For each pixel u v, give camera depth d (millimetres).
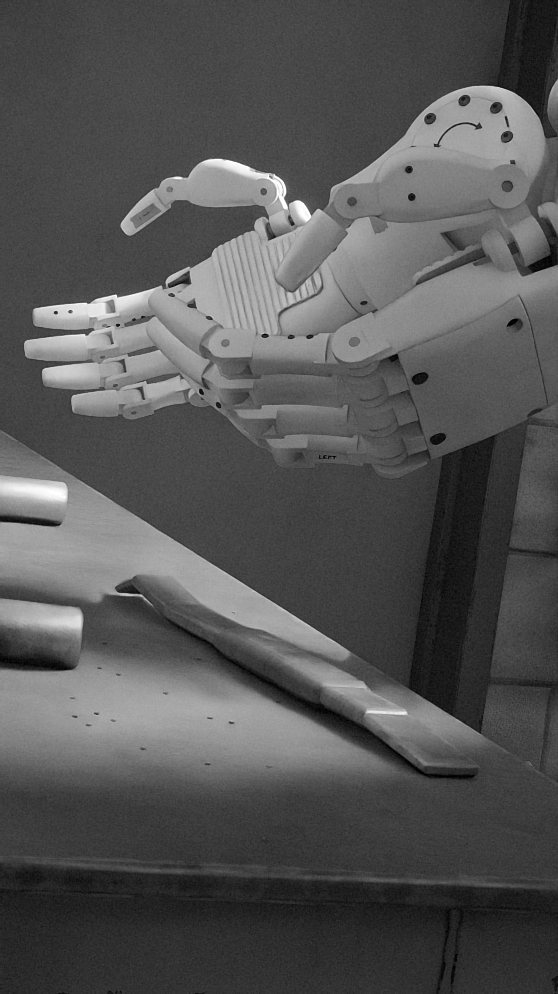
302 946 865
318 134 3744
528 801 971
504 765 1029
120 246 3674
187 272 1320
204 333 835
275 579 3838
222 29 3670
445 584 3867
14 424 3666
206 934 853
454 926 881
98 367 1303
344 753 1010
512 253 826
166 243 3695
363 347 816
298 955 866
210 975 856
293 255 816
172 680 1109
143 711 1036
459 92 1232
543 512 3795
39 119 3605
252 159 3717
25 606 1093
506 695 3826
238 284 1290
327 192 3763
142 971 848
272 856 837
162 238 3692
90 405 1287
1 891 792
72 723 995
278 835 866
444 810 937
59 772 913
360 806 925
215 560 3801
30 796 873
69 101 3614
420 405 843
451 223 1212
